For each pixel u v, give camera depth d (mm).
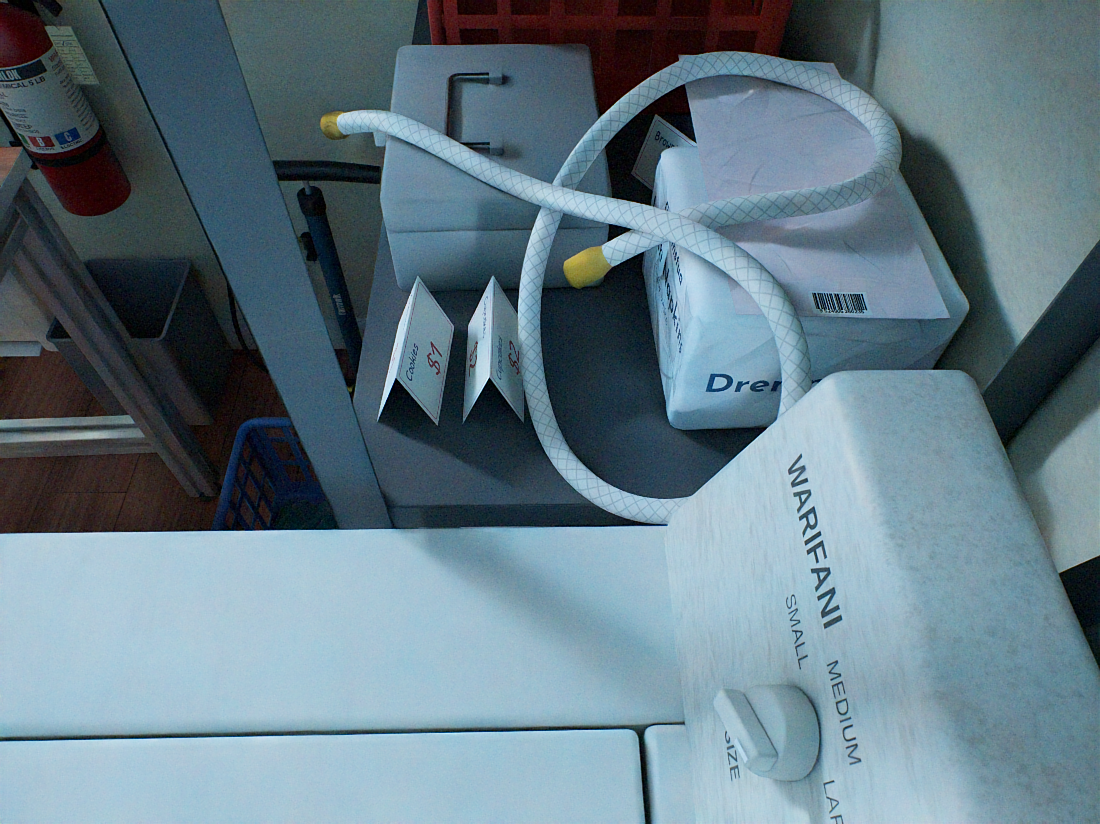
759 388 475
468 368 541
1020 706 238
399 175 535
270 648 389
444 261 566
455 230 544
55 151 1153
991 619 254
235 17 1121
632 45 799
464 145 548
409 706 374
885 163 464
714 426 510
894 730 248
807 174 484
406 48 630
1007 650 248
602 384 543
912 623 254
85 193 1218
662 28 663
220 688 377
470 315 579
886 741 250
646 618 403
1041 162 411
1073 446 388
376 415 524
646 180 671
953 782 227
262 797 346
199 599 404
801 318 429
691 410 493
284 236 301
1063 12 393
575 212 483
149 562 415
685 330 447
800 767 275
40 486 1486
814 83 532
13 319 1622
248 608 401
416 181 531
